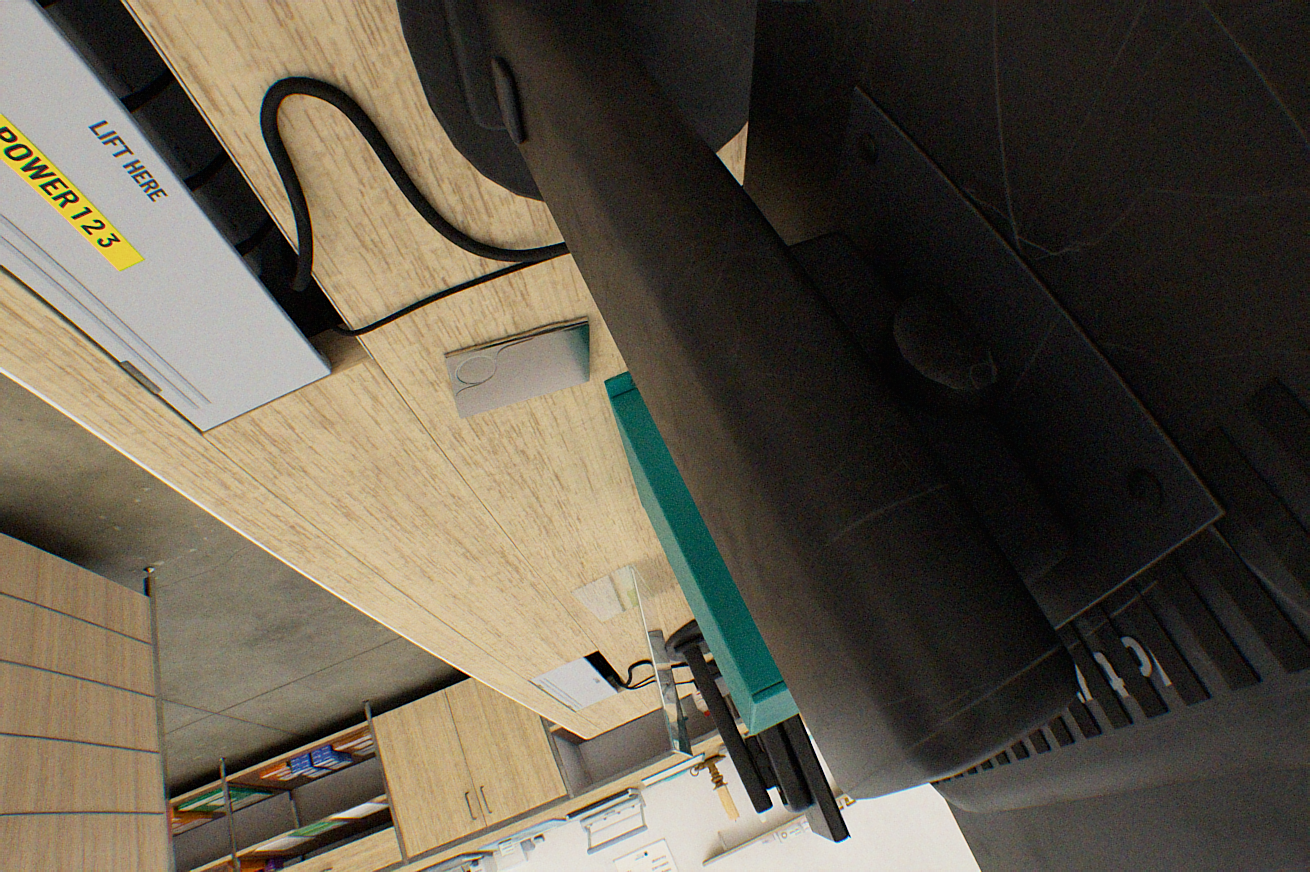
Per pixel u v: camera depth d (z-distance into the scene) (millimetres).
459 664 882
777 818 3640
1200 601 100
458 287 396
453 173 339
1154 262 91
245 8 237
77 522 1646
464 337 433
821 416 123
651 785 3692
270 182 298
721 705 1141
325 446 456
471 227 370
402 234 354
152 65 326
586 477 633
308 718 3390
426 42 268
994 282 125
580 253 218
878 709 108
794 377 127
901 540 110
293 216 317
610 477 651
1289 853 132
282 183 301
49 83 226
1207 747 107
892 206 149
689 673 1474
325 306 398
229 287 330
